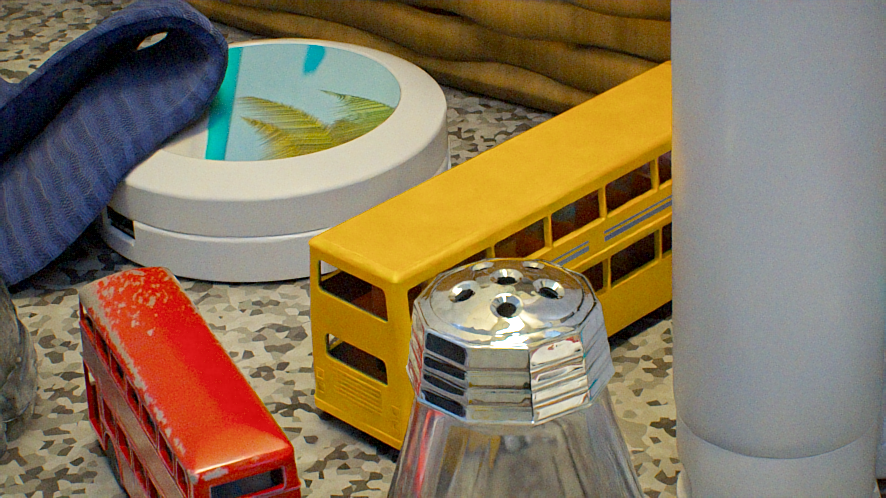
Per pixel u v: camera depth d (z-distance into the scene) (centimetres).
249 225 57.2
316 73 62.1
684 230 44.2
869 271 44.0
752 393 44.5
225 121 59.8
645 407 52.4
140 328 48.4
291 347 55.3
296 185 57.2
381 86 61.2
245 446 44.7
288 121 59.6
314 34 69.3
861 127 42.4
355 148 58.2
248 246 57.4
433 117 60.1
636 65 62.7
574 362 40.7
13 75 69.5
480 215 50.9
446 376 40.8
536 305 40.8
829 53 41.4
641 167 56.3
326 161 57.7
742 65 41.7
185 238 57.7
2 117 59.9
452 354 40.6
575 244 52.5
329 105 60.3
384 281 49.0
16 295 58.1
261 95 61.0
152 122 58.6
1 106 59.8
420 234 50.2
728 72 41.9
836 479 45.6
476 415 40.7
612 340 54.9
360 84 61.3
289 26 69.8
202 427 45.1
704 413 45.4
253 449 44.7
